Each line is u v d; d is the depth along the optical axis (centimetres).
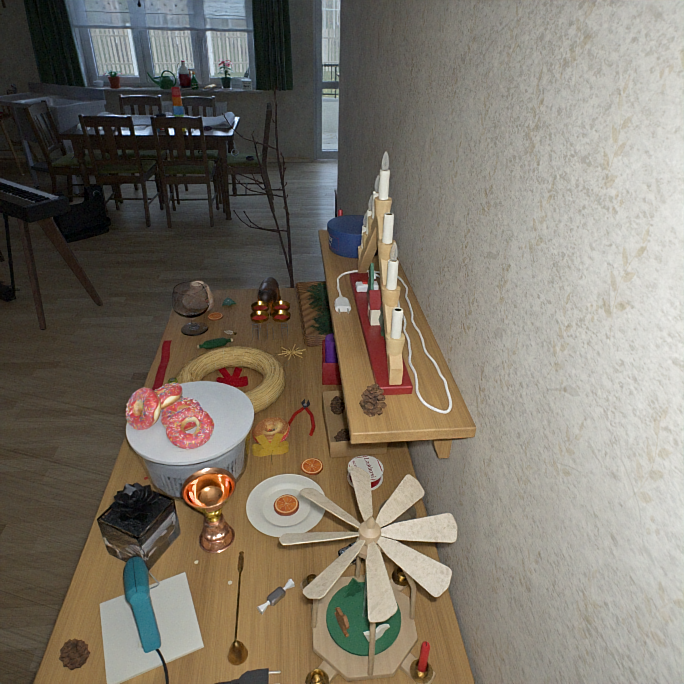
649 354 42.5
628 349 45.1
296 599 96.4
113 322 328.3
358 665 84.6
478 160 79.2
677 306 39.2
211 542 103.8
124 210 508.6
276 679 84.8
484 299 78.6
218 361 153.6
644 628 44.2
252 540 106.9
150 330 321.3
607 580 49.3
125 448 128.2
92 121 423.1
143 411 108.2
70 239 435.1
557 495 58.3
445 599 97.1
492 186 74.1
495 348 74.9
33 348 301.3
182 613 92.9
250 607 94.9
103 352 299.6
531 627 66.1
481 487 82.5
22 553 188.9
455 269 92.1
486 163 76.1
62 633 90.1
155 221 484.8
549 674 61.6
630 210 44.3
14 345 303.4
